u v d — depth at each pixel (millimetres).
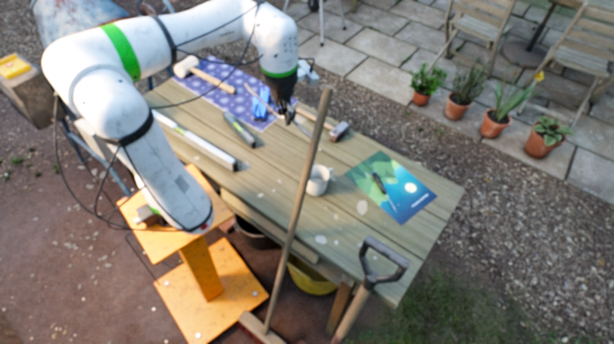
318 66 3175
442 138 2635
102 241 2018
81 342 1680
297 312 1803
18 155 2410
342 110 2794
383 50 3354
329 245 1176
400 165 1408
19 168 2339
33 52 3196
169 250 1116
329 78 3048
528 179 2399
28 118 1559
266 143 1462
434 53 3366
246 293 1792
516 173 2451
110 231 2061
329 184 1337
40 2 1544
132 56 730
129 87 631
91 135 1333
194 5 3831
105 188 2253
